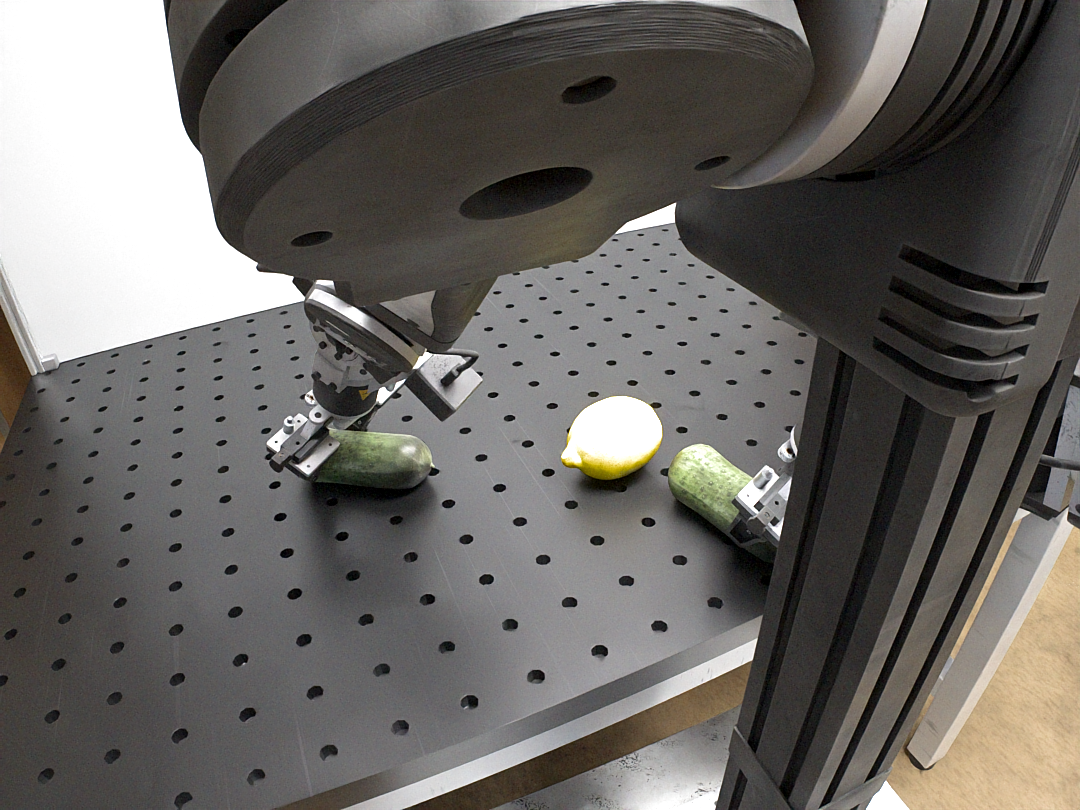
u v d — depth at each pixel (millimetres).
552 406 778
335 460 643
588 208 129
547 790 668
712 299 974
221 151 80
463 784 493
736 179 138
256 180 79
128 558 595
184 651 509
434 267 143
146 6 761
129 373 886
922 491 206
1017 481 225
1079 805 997
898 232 139
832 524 253
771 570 555
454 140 81
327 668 496
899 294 140
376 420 763
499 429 738
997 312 124
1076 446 315
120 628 527
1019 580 831
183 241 924
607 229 150
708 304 961
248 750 439
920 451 203
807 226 163
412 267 138
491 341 901
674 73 77
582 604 538
